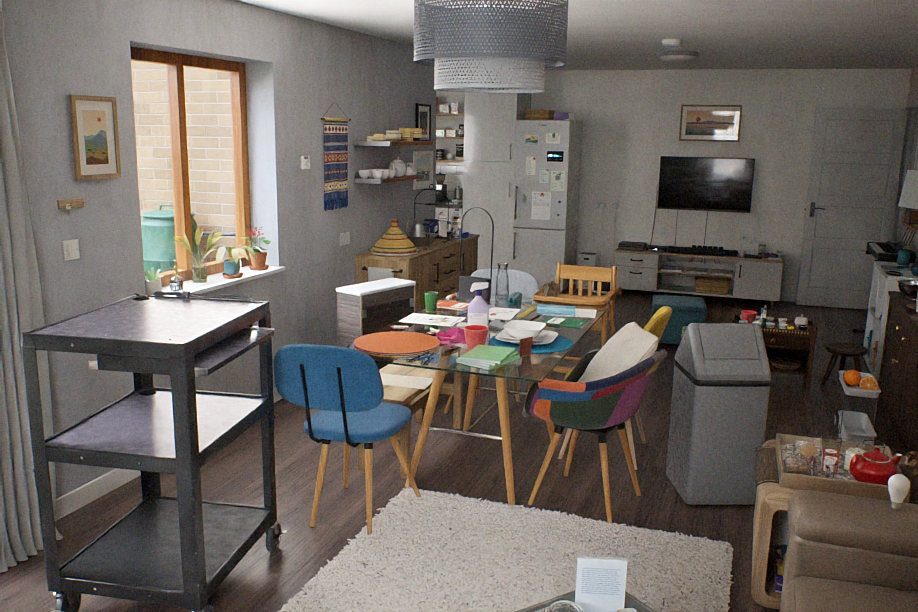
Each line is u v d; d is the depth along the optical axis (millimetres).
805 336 5558
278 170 5013
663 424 4912
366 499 3479
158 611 2919
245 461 4261
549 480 4092
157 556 2920
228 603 2978
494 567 3202
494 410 5113
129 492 3871
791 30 5294
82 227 3586
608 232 9201
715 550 3368
